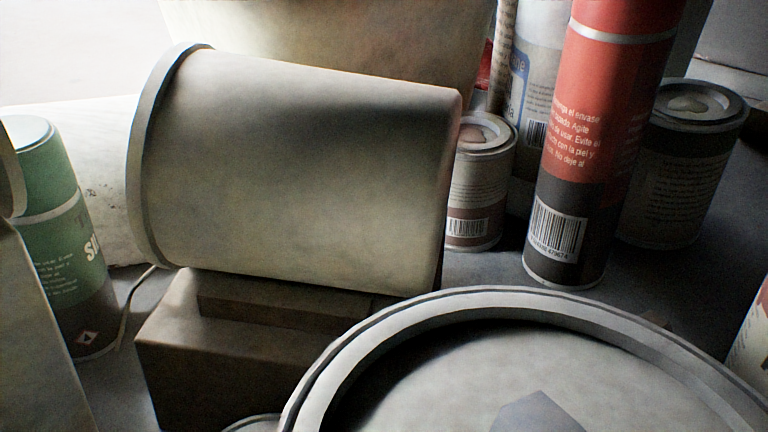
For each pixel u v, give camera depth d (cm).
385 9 51.4
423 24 54.9
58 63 166.3
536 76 52.9
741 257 57.5
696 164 52.9
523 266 56.5
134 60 168.4
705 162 52.9
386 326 25.4
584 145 46.4
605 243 52.0
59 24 184.6
